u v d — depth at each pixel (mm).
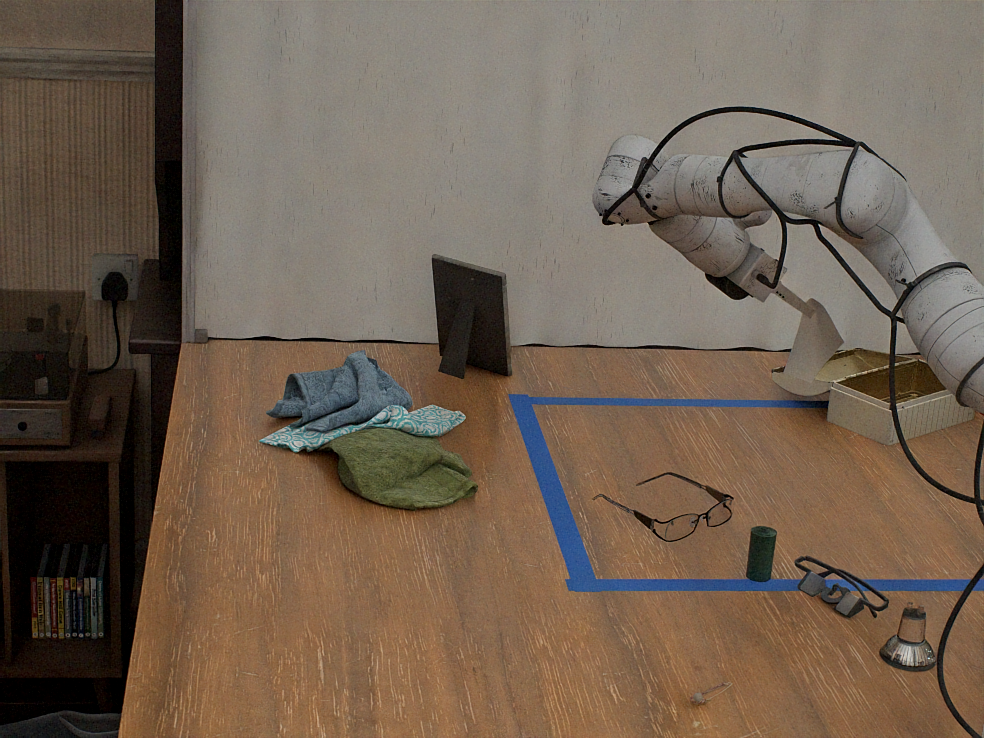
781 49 2817
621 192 2109
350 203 2821
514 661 1940
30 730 3157
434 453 2359
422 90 2769
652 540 2251
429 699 1853
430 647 1958
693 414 2677
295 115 2766
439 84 2772
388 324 2905
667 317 2954
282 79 2746
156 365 2993
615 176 2125
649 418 2651
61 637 3317
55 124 3317
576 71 2788
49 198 3362
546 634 2002
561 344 2933
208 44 2715
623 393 2744
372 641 1962
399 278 2875
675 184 2070
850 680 1943
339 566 2130
